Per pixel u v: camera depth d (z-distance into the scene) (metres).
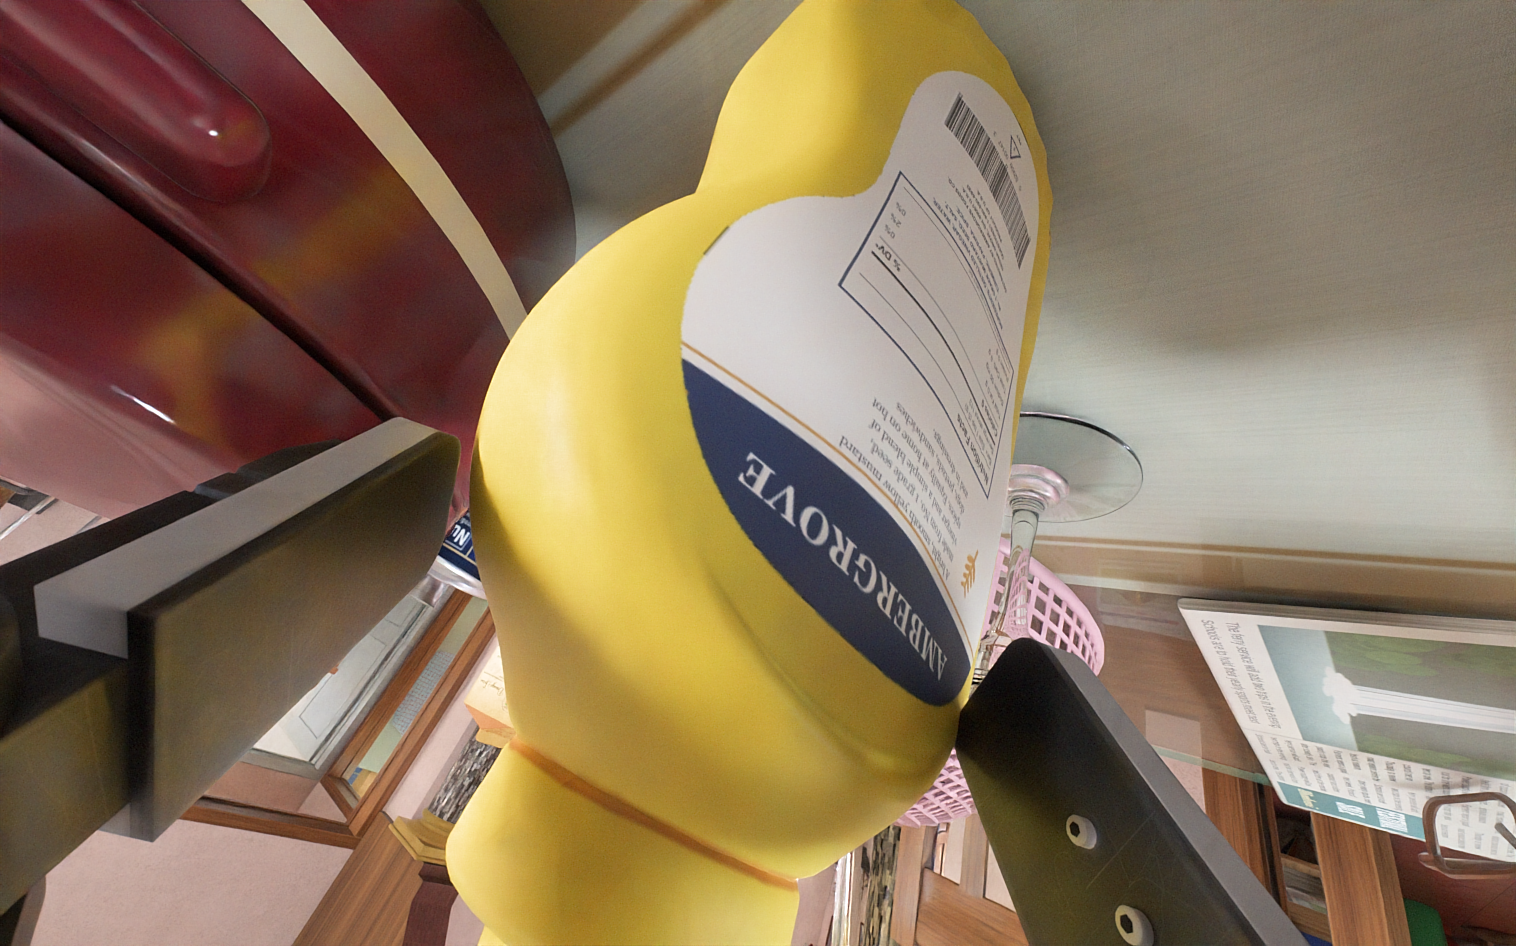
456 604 5.195
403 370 0.127
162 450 0.098
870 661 0.061
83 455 0.105
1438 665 0.218
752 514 0.056
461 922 3.961
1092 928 0.053
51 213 0.082
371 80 0.114
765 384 0.063
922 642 0.071
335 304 0.111
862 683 0.059
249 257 0.099
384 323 0.121
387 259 0.119
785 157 0.079
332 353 0.113
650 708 0.050
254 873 3.160
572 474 0.052
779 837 0.053
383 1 0.124
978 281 0.098
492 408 0.064
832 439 0.066
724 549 0.053
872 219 0.081
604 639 0.051
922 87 0.100
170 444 0.096
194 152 0.081
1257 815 1.607
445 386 0.140
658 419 0.054
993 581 0.264
